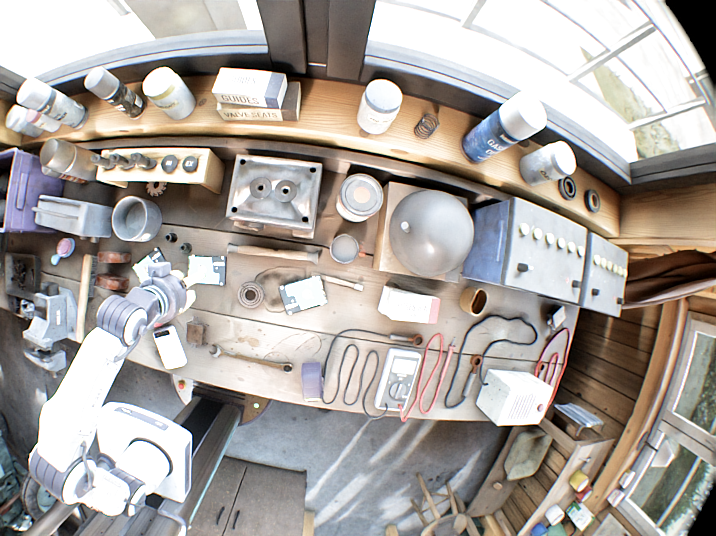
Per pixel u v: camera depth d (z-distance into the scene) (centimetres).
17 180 52.4
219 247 67.6
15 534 132.0
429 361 64.6
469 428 149.4
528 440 108.7
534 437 108.1
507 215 43.7
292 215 51.6
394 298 56.2
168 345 70.2
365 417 156.4
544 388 48.9
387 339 65.3
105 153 56.5
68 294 73.2
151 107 52.1
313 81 47.9
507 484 123.9
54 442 26.4
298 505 130.2
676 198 18.0
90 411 31.5
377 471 159.6
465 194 53.8
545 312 58.9
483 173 46.1
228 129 52.7
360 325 65.7
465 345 63.0
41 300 65.3
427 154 47.1
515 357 61.3
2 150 54.9
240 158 51.6
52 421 27.0
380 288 64.3
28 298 74.0
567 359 127.9
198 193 66.9
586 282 39.9
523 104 25.8
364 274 64.4
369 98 38.0
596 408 89.7
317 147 53.5
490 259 49.1
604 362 93.2
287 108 44.4
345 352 66.3
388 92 37.5
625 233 38.0
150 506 64.1
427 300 55.1
